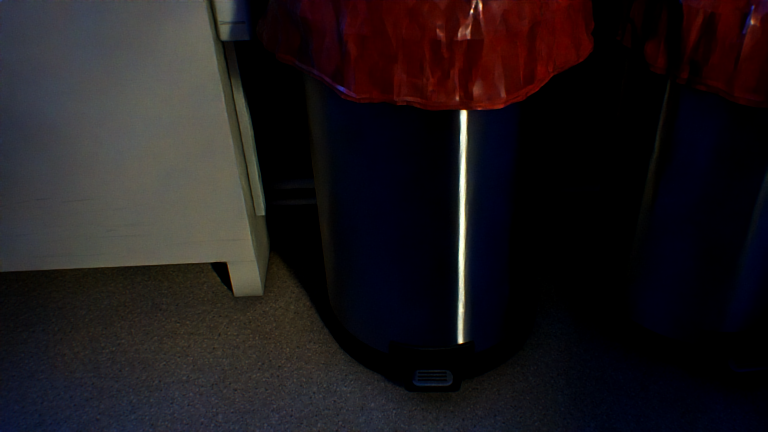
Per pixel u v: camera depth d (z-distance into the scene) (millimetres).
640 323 1220
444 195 990
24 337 1315
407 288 1094
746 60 885
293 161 1439
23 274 1439
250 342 1289
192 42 1072
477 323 1148
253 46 1296
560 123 1405
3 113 1132
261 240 1382
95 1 1032
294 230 1511
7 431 1167
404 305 1116
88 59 1083
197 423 1166
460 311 1122
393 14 831
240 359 1261
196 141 1170
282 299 1365
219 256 1310
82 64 1088
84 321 1340
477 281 1095
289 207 1498
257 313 1340
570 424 1142
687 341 1189
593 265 1305
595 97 1374
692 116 985
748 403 1160
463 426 1146
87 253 1298
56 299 1384
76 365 1263
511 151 986
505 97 879
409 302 1110
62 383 1235
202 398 1202
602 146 1438
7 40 1063
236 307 1353
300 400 1193
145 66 1092
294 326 1314
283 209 1501
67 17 1045
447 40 836
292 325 1316
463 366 1187
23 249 1289
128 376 1241
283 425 1158
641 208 1117
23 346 1299
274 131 1398
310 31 888
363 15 839
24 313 1360
